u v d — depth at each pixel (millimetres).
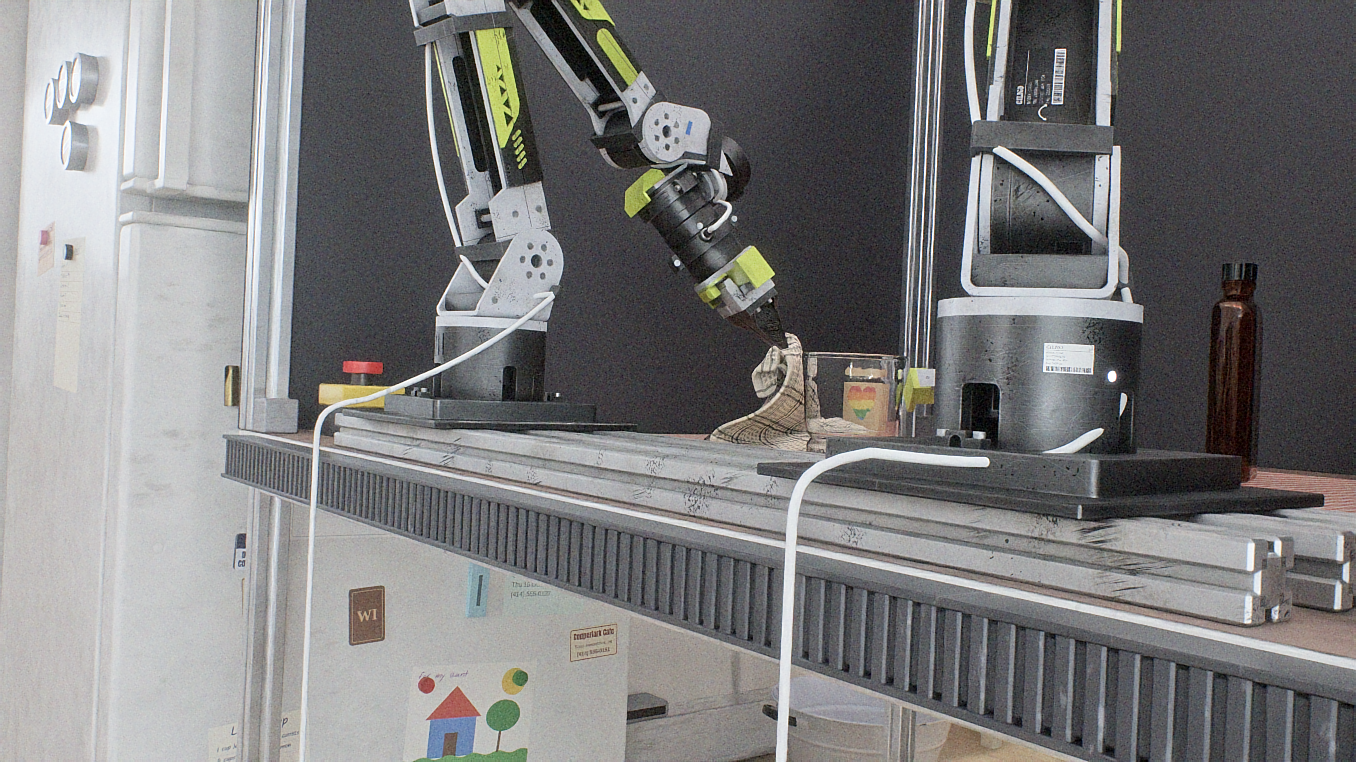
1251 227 1487
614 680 1856
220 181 1468
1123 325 535
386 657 1620
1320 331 1415
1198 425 1533
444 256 1440
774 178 1743
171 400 1439
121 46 1479
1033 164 572
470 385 982
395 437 1003
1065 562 465
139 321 1415
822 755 2675
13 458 1943
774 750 3124
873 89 1858
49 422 1733
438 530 820
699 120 1134
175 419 1443
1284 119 1459
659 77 1619
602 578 655
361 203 1377
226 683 1489
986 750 3242
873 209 1864
